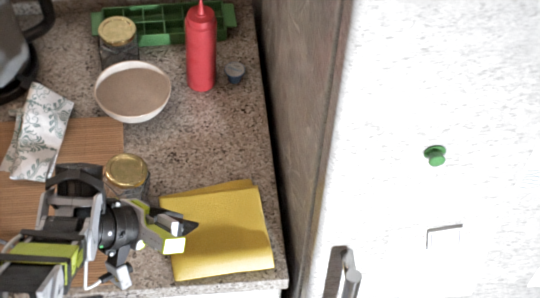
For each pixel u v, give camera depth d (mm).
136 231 1324
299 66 1376
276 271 1516
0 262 1066
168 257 1521
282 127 1634
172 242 1285
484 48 1025
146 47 1786
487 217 1308
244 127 1685
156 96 1689
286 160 1604
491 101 1101
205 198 1564
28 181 1589
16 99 1696
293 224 1559
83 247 1148
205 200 1562
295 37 1400
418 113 1104
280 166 1701
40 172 1573
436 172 1206
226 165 1634
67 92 1711
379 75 1042
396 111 1096
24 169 1575
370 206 1253
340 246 1327
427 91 1073
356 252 1346
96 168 1272
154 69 1684
